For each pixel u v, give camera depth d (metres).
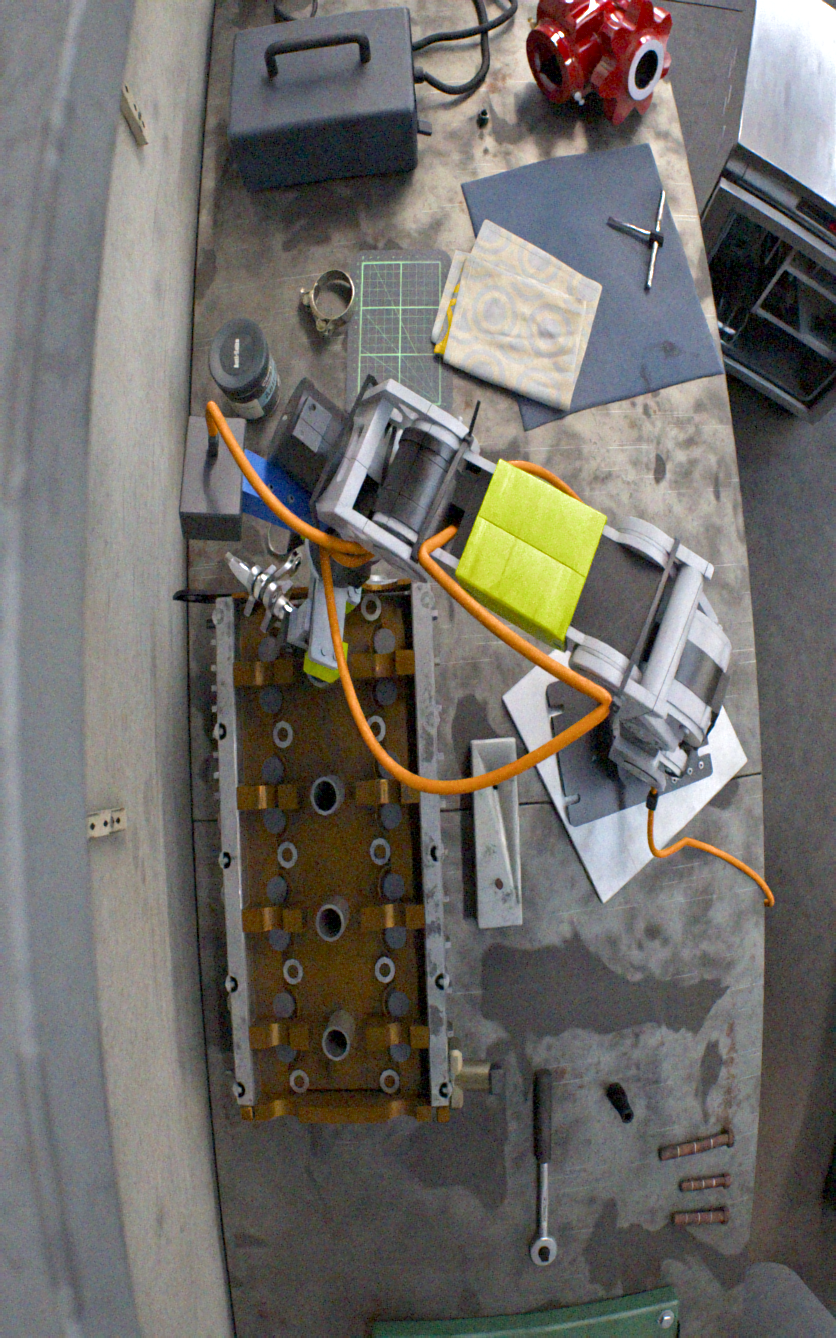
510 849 0.745
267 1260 0.741
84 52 0.088
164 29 0.758
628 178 0.863
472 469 0.468
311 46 0.752
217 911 0.795
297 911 0.675
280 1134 0.761
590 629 0.414
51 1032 0.074
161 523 0.783
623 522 0.421
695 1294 0.700
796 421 1.701
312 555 0.595
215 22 0.935
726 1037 0.741
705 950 0.755
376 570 0.827
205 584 0.837
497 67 0.895
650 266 0.838
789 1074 1.518
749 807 0.770
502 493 0.444
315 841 0.715
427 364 0.847
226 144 0.905
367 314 0.858
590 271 0.851
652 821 0.704
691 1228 0.714
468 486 0.458
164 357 0.798
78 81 0.087
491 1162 0.743
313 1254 0.740
